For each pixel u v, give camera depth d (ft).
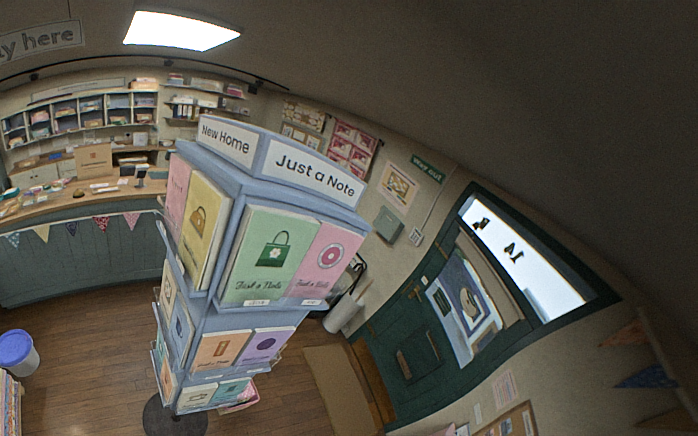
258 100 2.804
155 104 3.858
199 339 1.690
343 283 5.877
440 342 2.811
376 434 5.433
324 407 5.656
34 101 2.354
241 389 2.841
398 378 4.705
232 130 0.545
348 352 6.323
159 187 4.114
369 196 2.958
